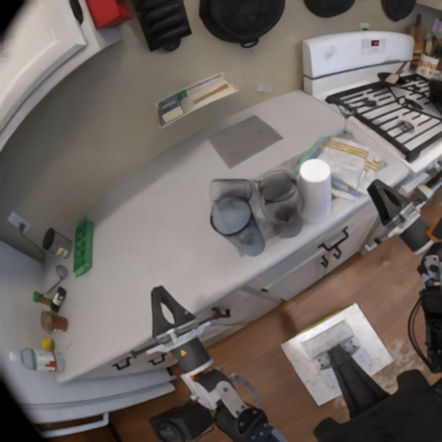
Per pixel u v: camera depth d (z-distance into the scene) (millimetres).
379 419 120
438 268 306
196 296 402
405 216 329
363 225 821
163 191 560
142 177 597
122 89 395
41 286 326
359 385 261
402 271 1311
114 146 496
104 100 370
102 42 161
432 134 718
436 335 280
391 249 1398
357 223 697
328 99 772
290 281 778
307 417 820
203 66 531
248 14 428
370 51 772
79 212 507
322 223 501
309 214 473
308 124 704
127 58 339
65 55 104
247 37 497
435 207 1576
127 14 198
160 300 255
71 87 253
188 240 475
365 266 1340
